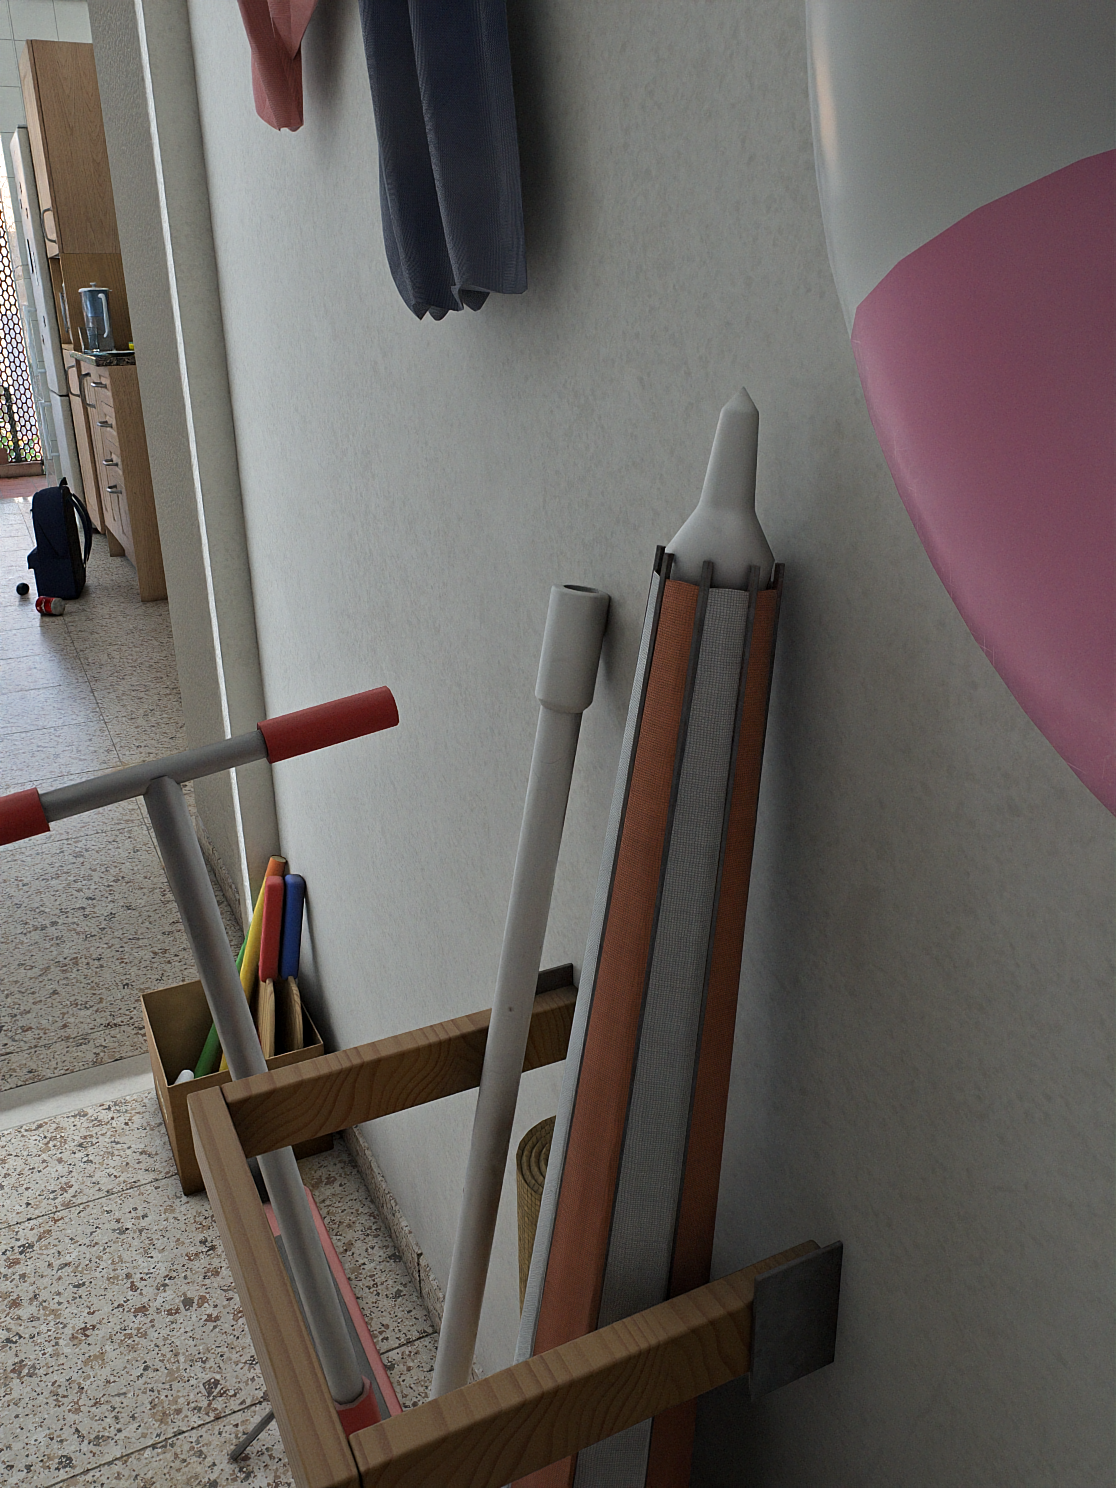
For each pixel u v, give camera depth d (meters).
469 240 0.655
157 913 2.263
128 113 1.840
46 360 6.049
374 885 1.269
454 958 1.055
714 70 0.506
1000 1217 0.466
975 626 0.282
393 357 0.933
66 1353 1.316
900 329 0.273
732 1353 0.562
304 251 1.104
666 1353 0.540
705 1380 0.559
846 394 0.466
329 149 0.988
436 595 0.936
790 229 0.479
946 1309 0.506
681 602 0.495
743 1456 0.704
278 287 1.210
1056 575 0.243
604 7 0.575
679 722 0.505
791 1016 0.577
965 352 0.257
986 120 0.249
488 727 0.882
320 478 1.188
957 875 0.455
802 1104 0.581
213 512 1.546
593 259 0.626
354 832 1.309
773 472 0.516
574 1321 0.584
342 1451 0.488
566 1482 0.603
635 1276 0.571
